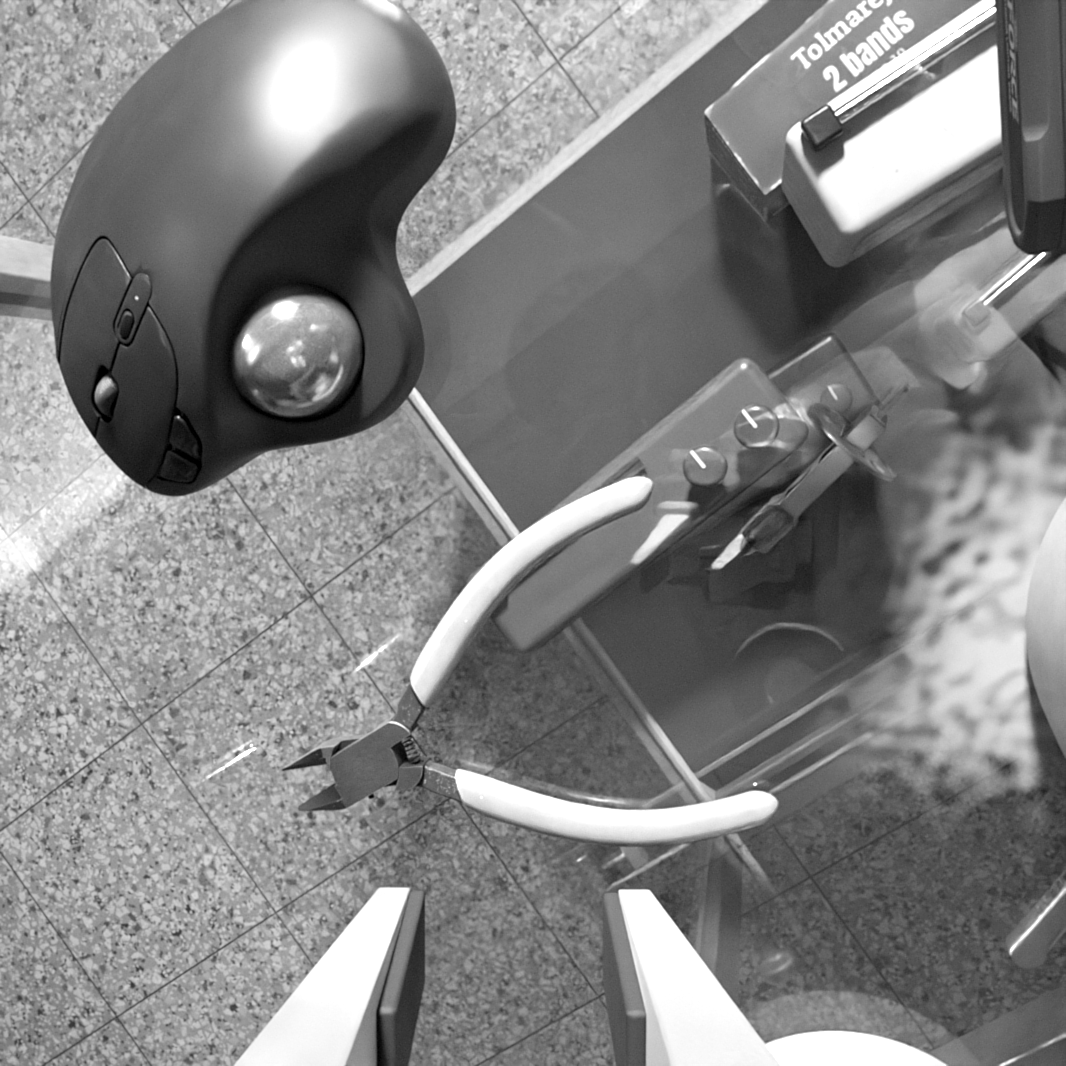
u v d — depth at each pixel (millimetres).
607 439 757
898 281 699
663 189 724
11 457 1395
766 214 676
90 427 282
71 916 1477
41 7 1297
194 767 1399
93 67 1293
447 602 1287
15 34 1309
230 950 1427
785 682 753
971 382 698
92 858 1455
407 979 119
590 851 1291
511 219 750
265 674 1356
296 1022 98
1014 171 229
